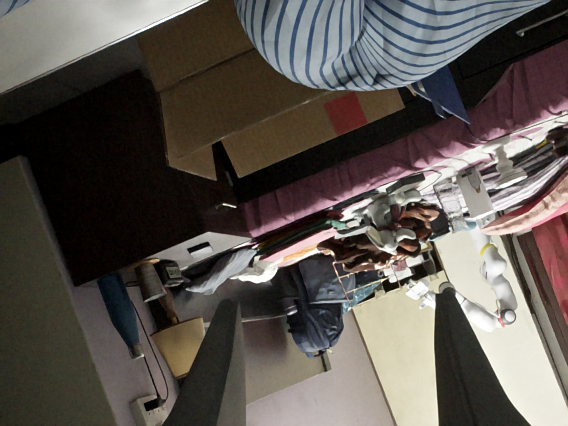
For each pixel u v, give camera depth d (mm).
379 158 3149
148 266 2811
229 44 1162
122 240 2777
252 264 3720
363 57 413
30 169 2842
